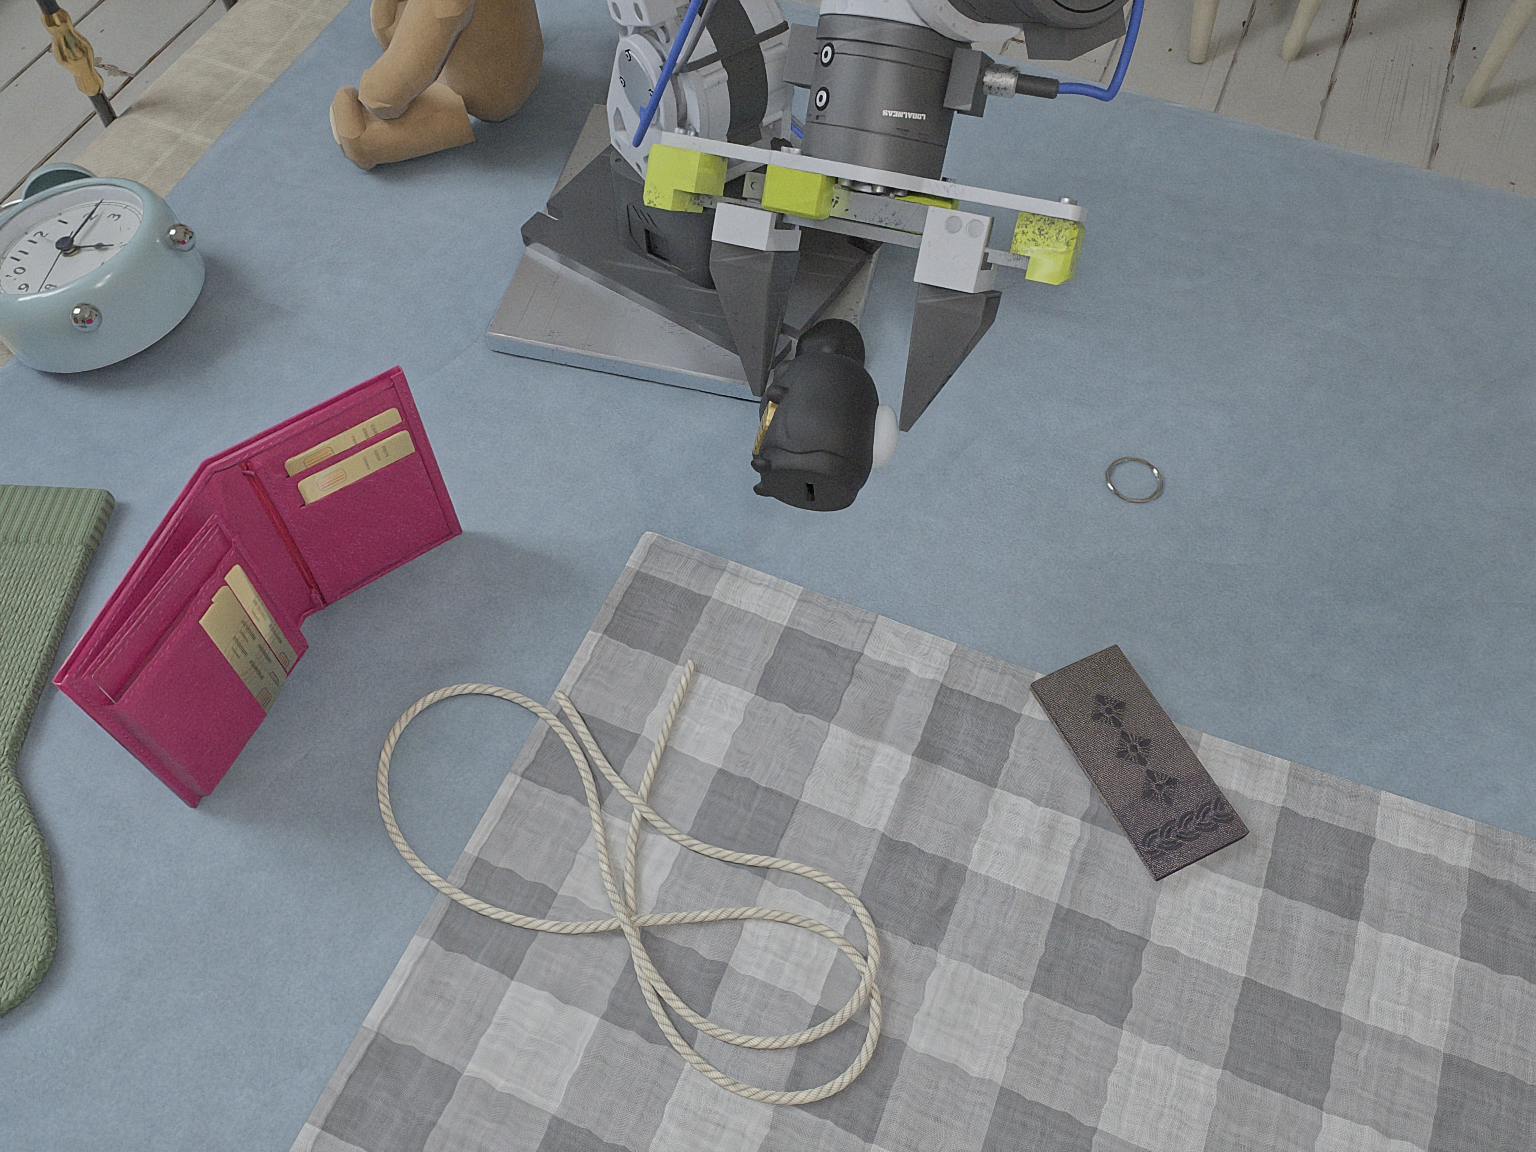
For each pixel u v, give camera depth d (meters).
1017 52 1.797
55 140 1.687
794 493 0.504
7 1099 0.512
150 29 1.811
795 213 0.460
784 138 0.676
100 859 0.564
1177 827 0.565
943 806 0.579
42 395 0.701
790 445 0.480
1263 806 0.580
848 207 0.466
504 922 0.550
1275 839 0.572
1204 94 1.752
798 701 0.606
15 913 0.540
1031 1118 0.510
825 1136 0.506
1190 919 0.553
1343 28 1.831
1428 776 0.589
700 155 0.473
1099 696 0.599
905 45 0.434
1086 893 0.558
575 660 0.617
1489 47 1.676
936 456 0.684
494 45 0.746
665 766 0.588
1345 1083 0.518
